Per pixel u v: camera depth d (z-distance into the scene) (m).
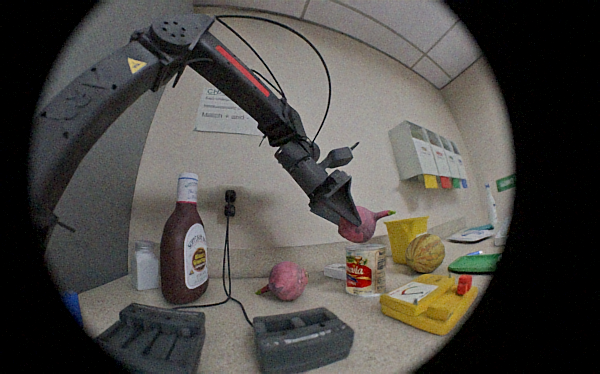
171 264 0.211
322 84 0.699
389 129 0.720
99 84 0.089
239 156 0.501
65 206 0.154
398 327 0.118
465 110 1.019
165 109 0.495
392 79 0.937
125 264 0.313
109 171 0.280
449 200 0.710
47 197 0.059
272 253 0.410
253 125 0.542
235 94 0.261
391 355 0.079
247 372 0.087
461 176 0.635
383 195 0.581
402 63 1.125
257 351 0.105
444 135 0.936
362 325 0.145
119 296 0.170
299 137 0.324
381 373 0.062
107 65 0.094
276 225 0.461
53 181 0.063
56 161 0.062
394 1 0.625
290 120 0.309
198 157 0.472
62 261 0.126
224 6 0.795
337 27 0.941
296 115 0.317
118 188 0.316
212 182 0.459
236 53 0.652
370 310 0.177
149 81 0.147
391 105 0.803
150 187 0.413
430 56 0.953
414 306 0.120
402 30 0.825
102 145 0.250
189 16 0.154
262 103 0.271
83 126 0.081
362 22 0.860
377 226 0.533
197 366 0.082
